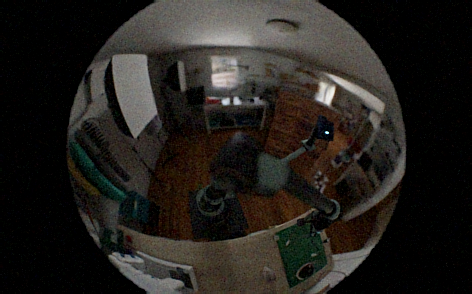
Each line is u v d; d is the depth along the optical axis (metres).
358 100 1.971
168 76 1.423
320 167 1.801
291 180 0.111
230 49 1.704
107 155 0.343
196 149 2.104
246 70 2.185
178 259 0.253
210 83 2.271
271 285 0.148
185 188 1.433
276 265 0.256
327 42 0.341
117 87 0.249
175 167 1.717
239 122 2.664
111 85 0.201
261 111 3.042
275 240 0.377
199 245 0.348
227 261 0.293
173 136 2.440
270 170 0.114
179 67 1.375
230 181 0.113
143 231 0.736
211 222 0.449
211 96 2.489
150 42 0.456
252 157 0.115
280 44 1.047
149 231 0.779
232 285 0.169
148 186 1.320
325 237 0.308
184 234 0.910
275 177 0.111
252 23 0.509
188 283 0.119
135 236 0.251
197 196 0.366
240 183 0.114
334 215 0.120
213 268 0.252
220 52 1.711
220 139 2.381
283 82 2.349
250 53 1.842
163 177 1.525
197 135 2.481
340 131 3.441
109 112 0.512
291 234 0.388
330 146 2.408
